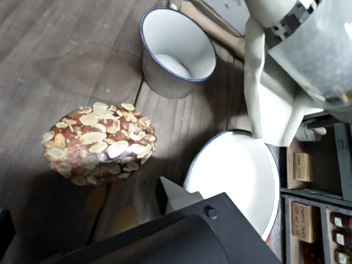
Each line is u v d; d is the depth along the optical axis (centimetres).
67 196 13.2
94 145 13.8
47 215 12.3
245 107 31.4
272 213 21.2
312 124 36.0
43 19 14.2
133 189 16.4
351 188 103.2
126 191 15.9
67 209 13.1
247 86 14.6
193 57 21.0
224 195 9.3
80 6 16.2
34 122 12.7
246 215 22.7
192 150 21.8
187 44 19.5
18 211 11.4
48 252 12.0
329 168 163.5
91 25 16.5
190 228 5.0
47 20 14.3
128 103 17.5
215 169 23.3
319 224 140.9
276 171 23.4
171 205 8.7
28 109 12.6
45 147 12.1
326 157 168.8
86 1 16.6
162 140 19.3
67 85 14.4
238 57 31.0
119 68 17.6
